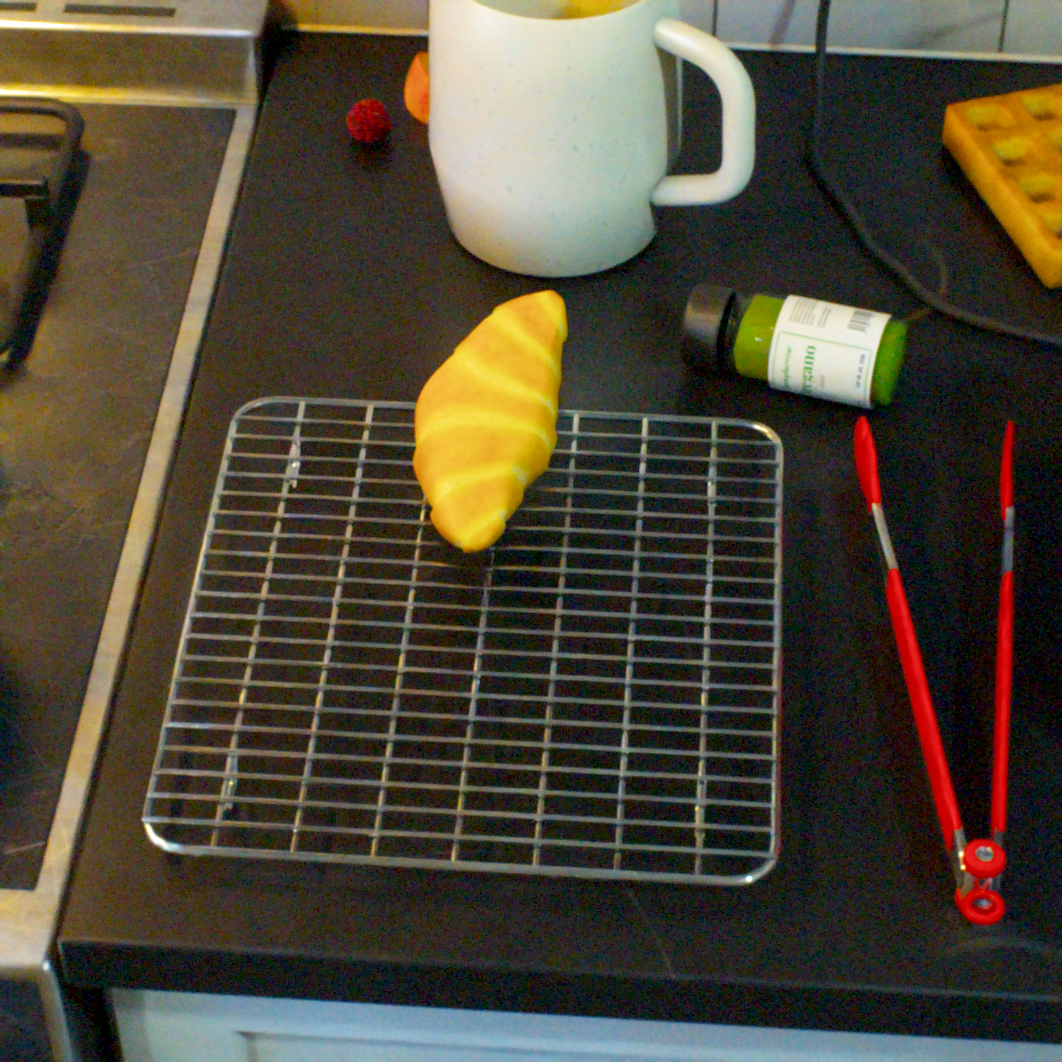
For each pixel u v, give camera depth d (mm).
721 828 1067
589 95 1259
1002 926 1055
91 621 1192
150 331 1335
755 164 1411
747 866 1076
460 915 1058
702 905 1062
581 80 1253
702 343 1267
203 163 1435
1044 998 1031
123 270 1370
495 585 1189
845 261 1353
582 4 1358
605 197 1301
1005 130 1391
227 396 1279
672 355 1300
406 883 1070
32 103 1447
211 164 1434
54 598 1203
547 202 1297
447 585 1164
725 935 1051
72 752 1140
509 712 1135
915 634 1168
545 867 1055
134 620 1198
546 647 1162
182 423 1291
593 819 1070
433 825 1091
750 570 1196
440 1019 1104
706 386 1284
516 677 1126
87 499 1248
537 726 1129
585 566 1197
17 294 1329
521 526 1190
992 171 1368
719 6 1471
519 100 1262
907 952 1046
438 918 1057
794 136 1428
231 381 1287
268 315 1322
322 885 1069
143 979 1062
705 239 1365
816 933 1052
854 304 1328
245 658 1133
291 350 1303
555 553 1203
